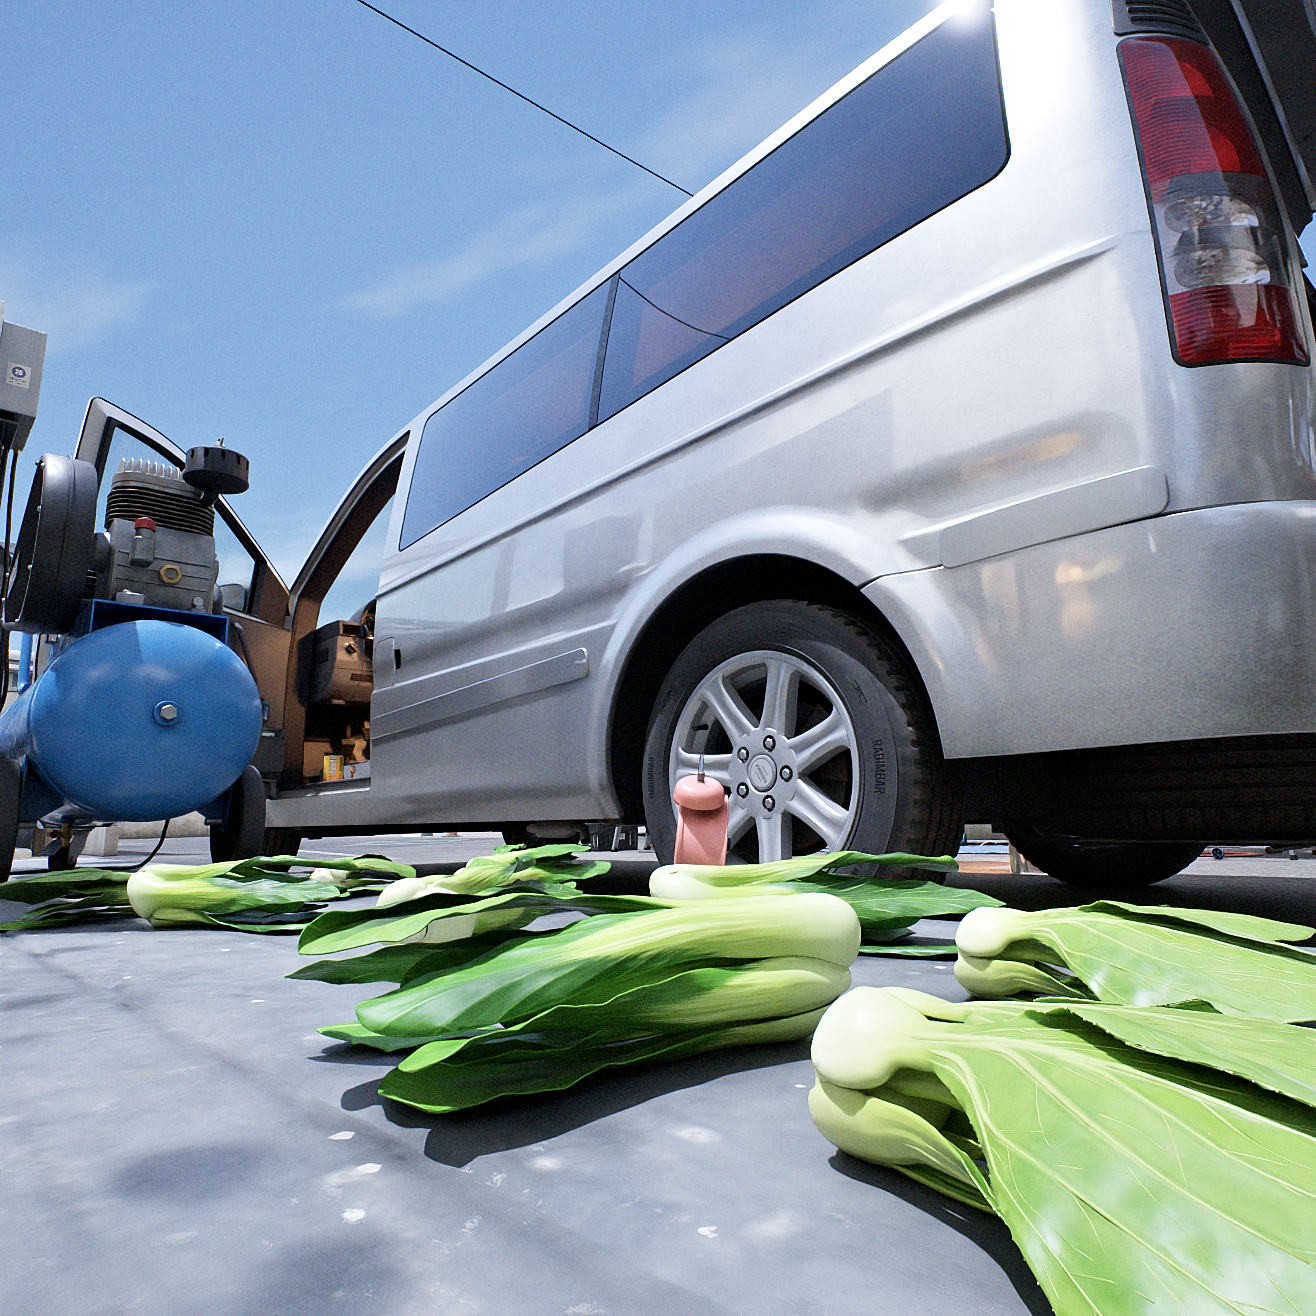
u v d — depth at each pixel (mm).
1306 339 1111
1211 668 1037
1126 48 1259
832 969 355
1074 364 1179
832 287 1527
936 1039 197
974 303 1291
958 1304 165
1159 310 1124
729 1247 189
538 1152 246
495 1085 306
